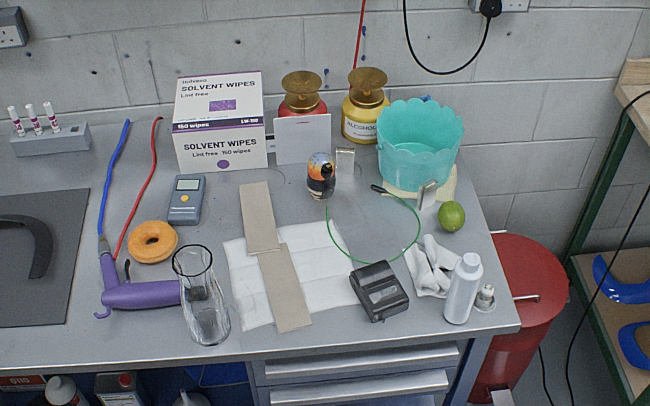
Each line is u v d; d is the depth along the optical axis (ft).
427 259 4.015
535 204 6.681
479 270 3.403
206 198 4.423
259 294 3.875
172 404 5.785
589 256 6.974
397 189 4.480
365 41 4.925
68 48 4.628
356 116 4.633
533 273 5.540
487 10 4.569
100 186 4.505
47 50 4.612
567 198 6.667
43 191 4.473
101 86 4.935
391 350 3.910
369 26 4.824
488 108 5.589
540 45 5.115
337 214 4.324
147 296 3.700
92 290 3.882
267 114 5.050
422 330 3.705
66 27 4.490
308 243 4.150
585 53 5.219
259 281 3.942
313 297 3.862
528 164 6.197
